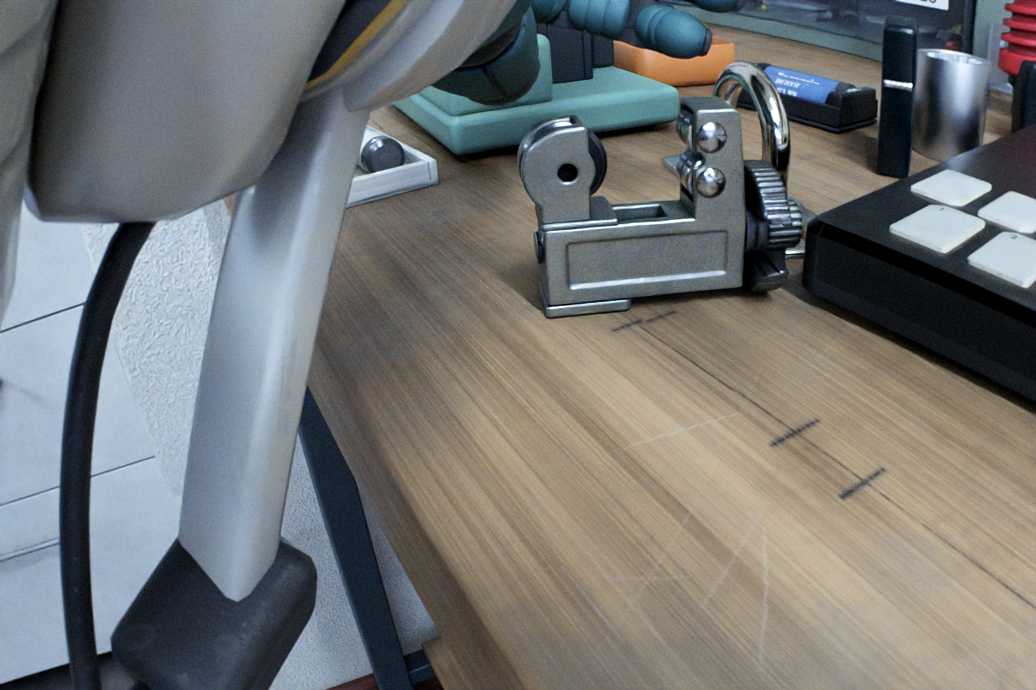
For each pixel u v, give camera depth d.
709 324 0.168
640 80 0.308
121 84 0.053
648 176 0.256
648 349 0.161
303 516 0.835
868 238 0.155
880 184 0.242
